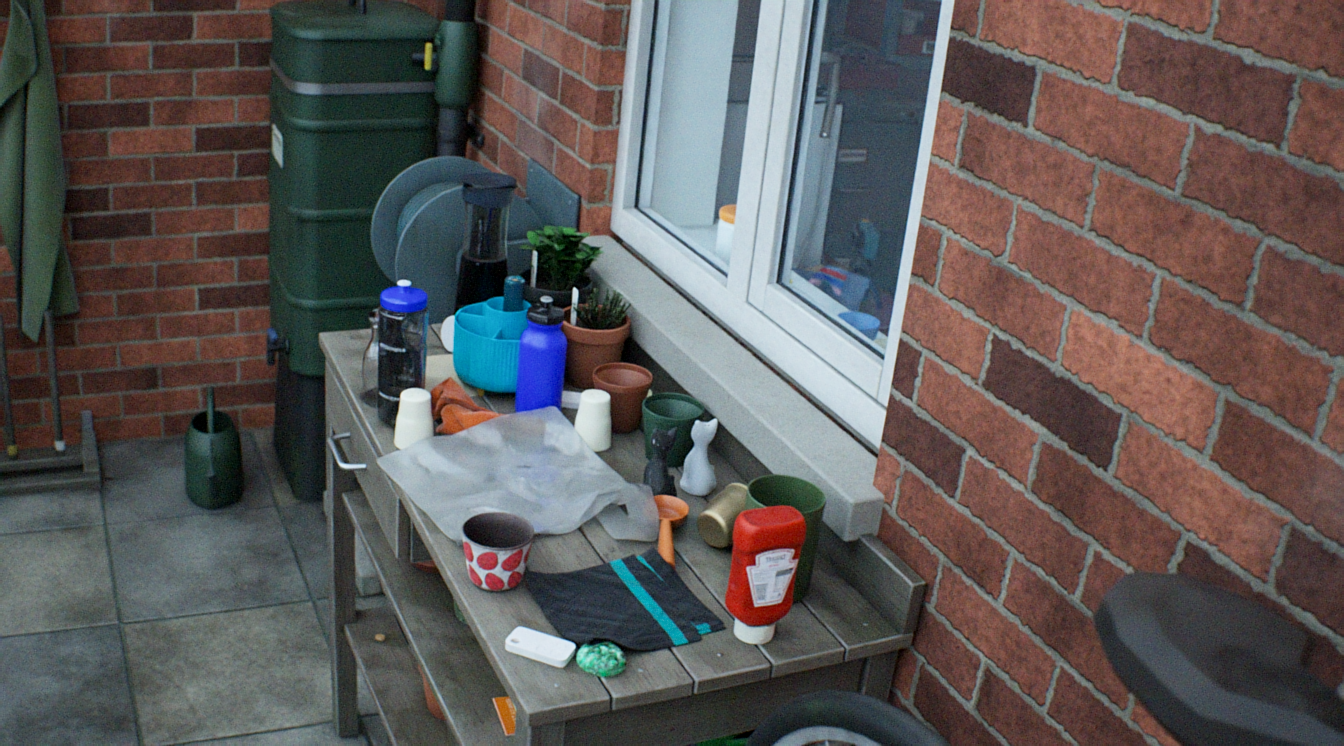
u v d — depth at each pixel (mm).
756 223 2065
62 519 3208
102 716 2549
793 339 1991
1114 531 1328
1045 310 1404
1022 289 1435
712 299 2207
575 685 1484
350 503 2366
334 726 2620
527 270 2374
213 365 3661
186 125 3376
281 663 2803
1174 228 1225
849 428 1925
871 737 1188
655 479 1870
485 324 2167
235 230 3543
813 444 1824
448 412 2012
